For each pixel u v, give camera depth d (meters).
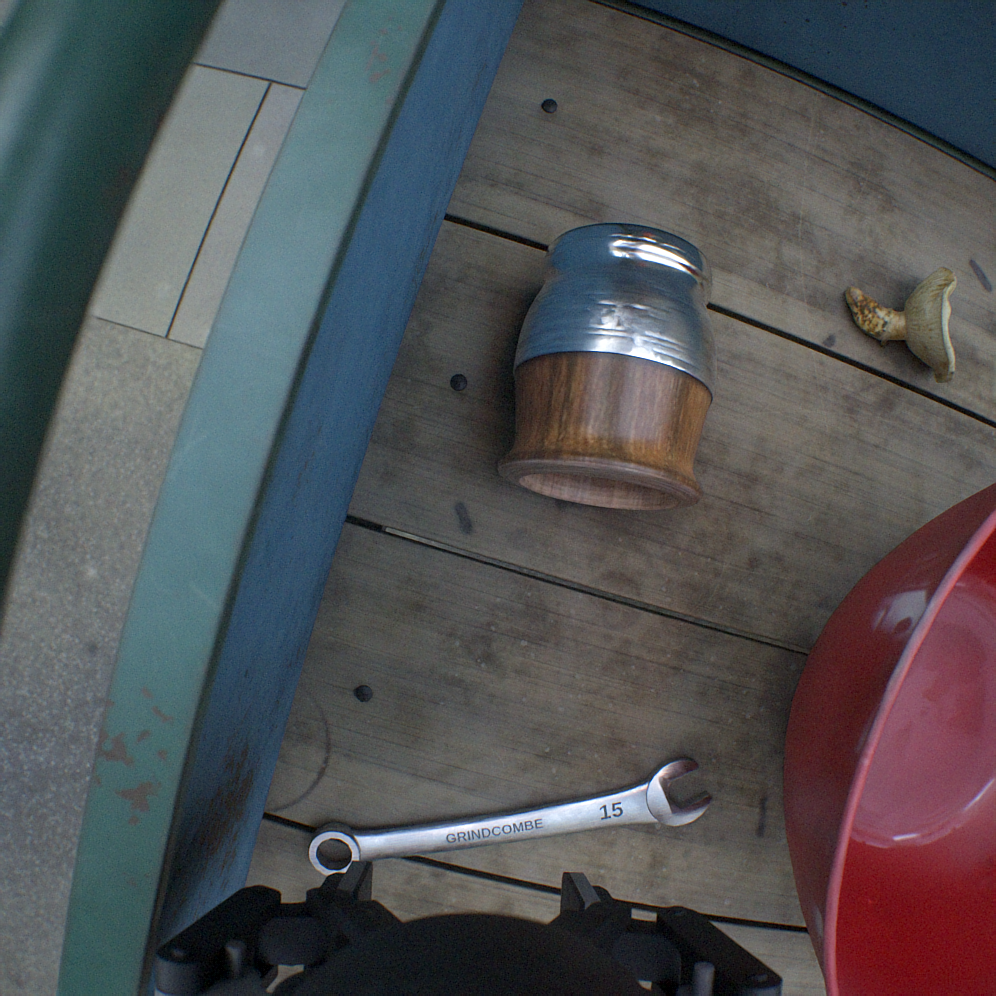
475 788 0.325
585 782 0.329
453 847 0.316
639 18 0.338
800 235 0.344
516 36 0.332
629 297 0.254
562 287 0.267
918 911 0.307
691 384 0.259
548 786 0.328
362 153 0.145
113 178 0.057
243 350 0.142
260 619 0.190
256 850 0.314
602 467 0.244
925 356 0.321
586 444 0.249
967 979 0.268
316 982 0.099
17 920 0.854
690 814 0.327
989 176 0.358
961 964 0.276
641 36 0.338
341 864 0.313
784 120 0.344
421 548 0.324
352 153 0.145
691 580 0.335
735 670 0.337
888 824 0.339
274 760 0.301
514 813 0.320
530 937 0.103
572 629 0.330
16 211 0.050
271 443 0.143
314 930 0.174
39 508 0.872
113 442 0.884
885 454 0.346
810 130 0.346
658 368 0.252
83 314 0.060
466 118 0.278
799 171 0.344
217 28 0.901
